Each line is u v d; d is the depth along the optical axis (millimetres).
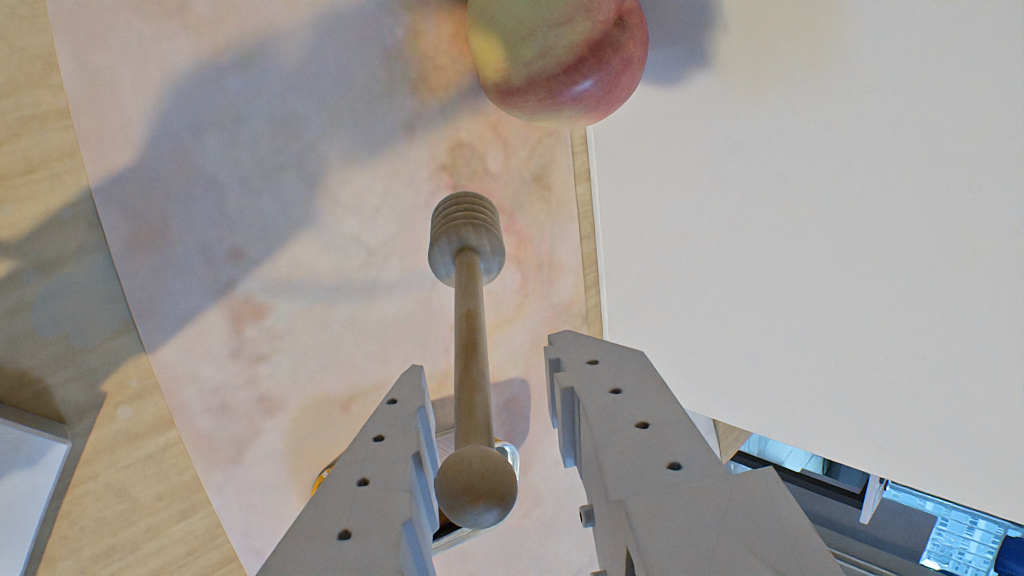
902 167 224
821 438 296
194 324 209
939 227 220
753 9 246
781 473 1638
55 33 155
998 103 187
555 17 221
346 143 239
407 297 277
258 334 229
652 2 281
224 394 222
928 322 236
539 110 244
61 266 175
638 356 103
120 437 198
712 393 342
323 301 247
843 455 289
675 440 80
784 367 300
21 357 170
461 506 80
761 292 296
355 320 259
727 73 267
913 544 2435
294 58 216
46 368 176
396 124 254
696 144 294
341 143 238
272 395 238
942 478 251
